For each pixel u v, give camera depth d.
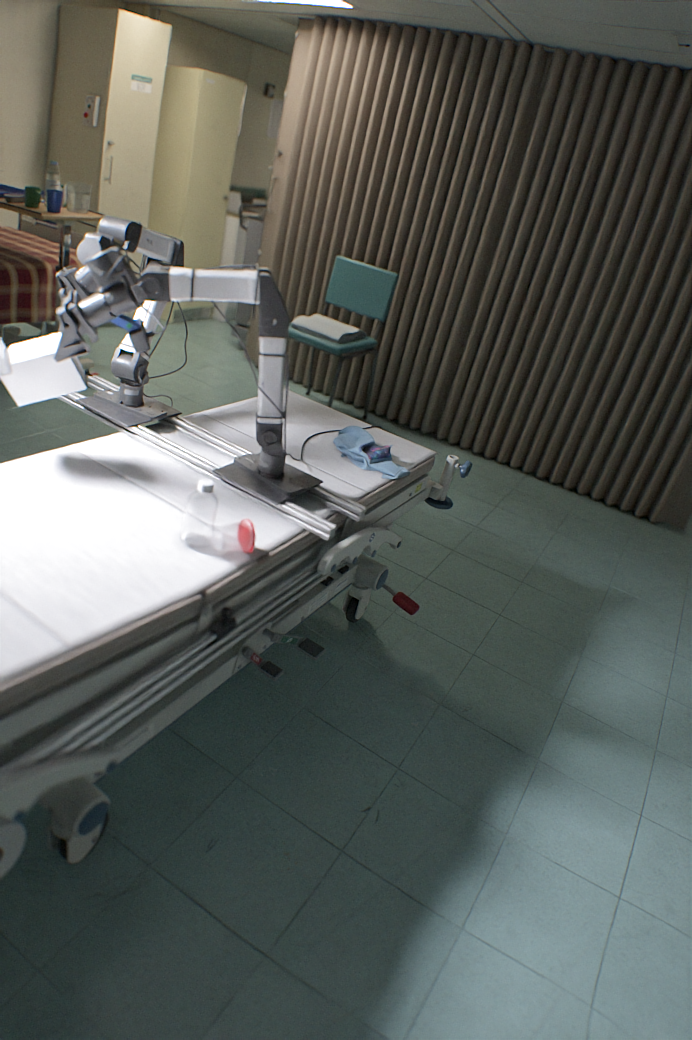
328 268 3.856
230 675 1.560
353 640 2.076
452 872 1.441
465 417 3.731
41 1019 1.024
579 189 3.060
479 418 3.695
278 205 3.977
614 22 2.313
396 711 1.844
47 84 3.819
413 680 1.970
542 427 3.498
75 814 1.118
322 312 3.979
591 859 1.529
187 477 1.558
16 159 3.893
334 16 3.380
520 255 3.310
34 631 0.970
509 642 2.235
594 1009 1.208
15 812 0.888
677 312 2.997
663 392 3.143
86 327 1.327
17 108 3.733
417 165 3.406
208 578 1.223
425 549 2.678
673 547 3.172
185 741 1.614
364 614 2.207
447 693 1.954
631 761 1.847
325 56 3.469
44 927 1.159
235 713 1.721
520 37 2.896
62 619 1.013
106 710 1.018
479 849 1.507
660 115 2.757
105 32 3.534
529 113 3.086
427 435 3.878
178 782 1.509
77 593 1.084
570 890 1.444
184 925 1.226
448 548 2.724
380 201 3.569
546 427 3.490
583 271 3.181
